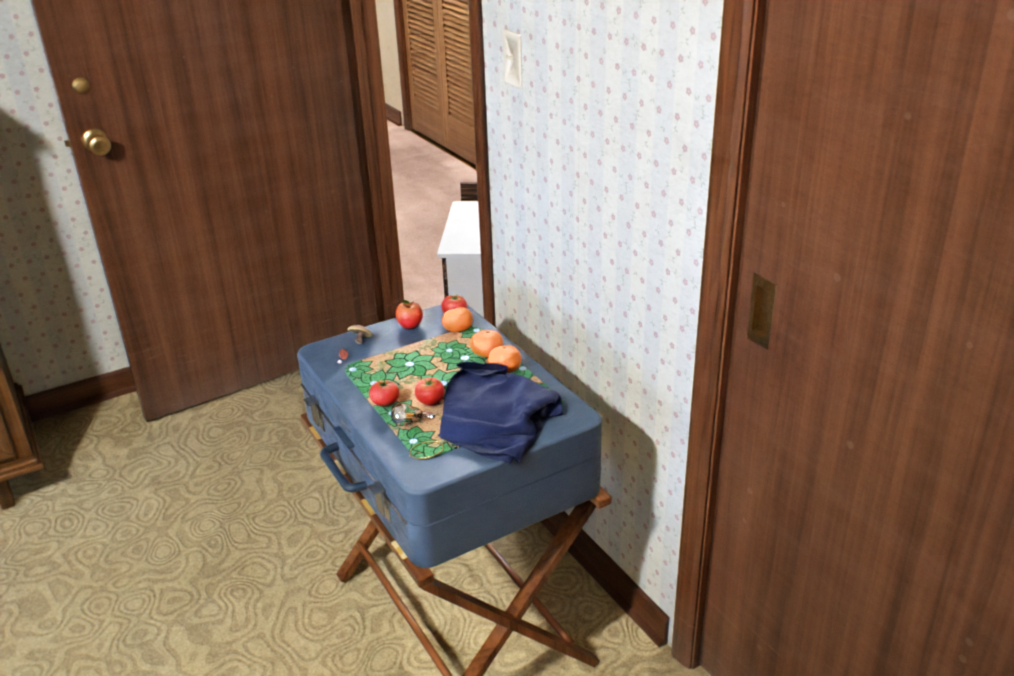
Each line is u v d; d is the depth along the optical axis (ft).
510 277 7.747
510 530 5.897
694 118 5.240
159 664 7.169
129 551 8.251
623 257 6.234
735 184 5.077
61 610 7.678
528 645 7.210
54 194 9.251
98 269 9.776
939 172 4.052
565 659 7.084
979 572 4.471
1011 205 3.808
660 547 6.872
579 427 5.882
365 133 10.047
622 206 6.079
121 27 8.218
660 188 5.682
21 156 8.959
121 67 8.349
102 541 8.373
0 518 8.687
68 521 8.620
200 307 9.695
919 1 3.908
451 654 7.160
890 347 4.556
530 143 6.863
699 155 5.291
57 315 9.759
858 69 4.265
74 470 9.270
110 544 8.336
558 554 6.354
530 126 6.796
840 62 4.340
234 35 8.781
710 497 6.153
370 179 10.305
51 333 9.805
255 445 9.527
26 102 8.789
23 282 9.449
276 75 9.156
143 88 8.523
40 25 7.868
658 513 6.763
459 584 7.783
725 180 5.108
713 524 6.289
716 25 4.890
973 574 4.505
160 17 8.361
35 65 8.699
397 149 17.132
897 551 4.896
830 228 4.674
